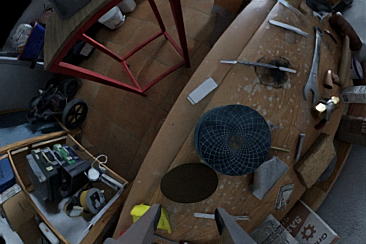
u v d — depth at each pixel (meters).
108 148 1.096
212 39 0.855
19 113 0.464
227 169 0.148
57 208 0.616
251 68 0.200
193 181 0.219
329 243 0.116
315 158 0.203
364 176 0.169
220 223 0.113
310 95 0.208
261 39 0.188
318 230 0.159
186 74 0.996
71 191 0.670
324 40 0.178
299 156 0.223
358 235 0.099
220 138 0.143
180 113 0.213
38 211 0.236
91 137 1.073
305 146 0.228
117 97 1.013
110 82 0.506
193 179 0.218
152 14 0.861
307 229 0.185
